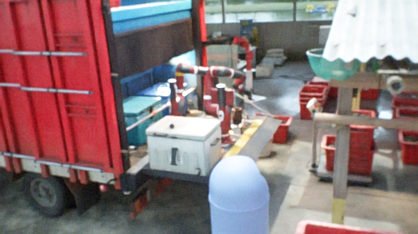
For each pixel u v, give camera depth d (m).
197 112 5.246
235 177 2.871
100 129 3.459
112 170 3.553
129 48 3.690
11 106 4.002
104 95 3.326
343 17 2.458
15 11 3.467
